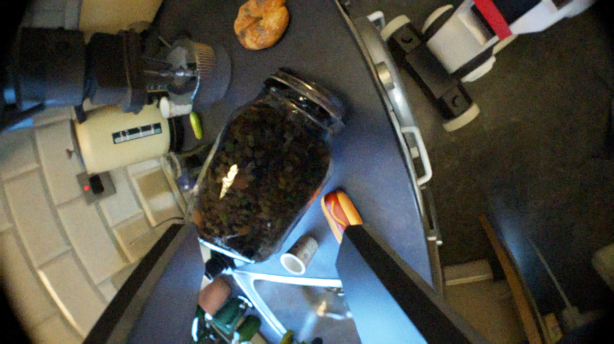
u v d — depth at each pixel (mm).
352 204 255
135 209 399
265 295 548
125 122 286
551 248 714
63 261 210
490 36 266
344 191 271
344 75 218
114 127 267
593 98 401
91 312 220
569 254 637
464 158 898
